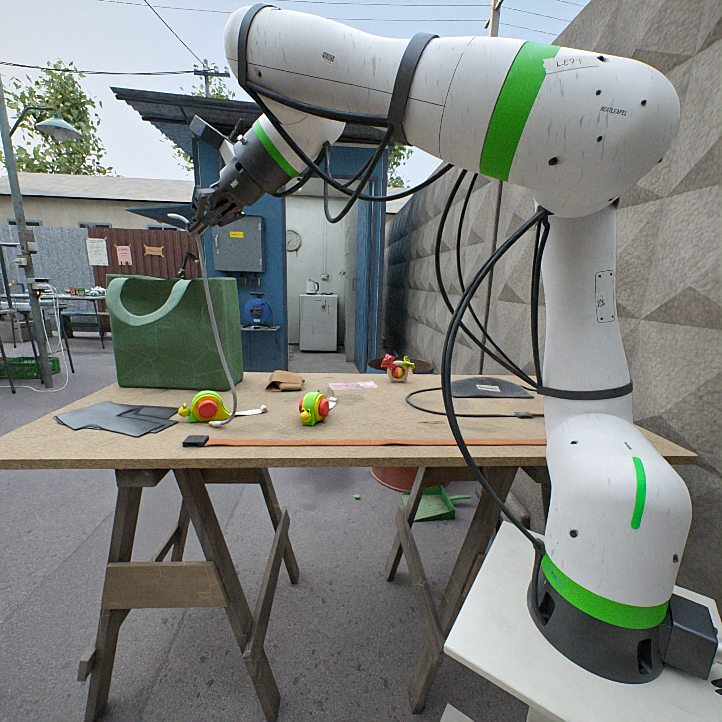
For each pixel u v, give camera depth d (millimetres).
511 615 483
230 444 704
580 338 535
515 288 1597
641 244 950
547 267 554
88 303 6094
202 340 1001
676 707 382
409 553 1160
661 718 372
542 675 410
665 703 386
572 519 419
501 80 347
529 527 1490
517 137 360
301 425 815
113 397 959
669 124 320
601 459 406
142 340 1005
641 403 932
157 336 1000
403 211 4434
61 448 675
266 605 960
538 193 460
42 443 692
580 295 527
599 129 328
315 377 1214
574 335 539
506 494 797
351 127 3177
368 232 3605
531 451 723
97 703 863
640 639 402
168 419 816
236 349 1096
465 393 1064
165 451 676
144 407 873
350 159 3400
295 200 5426
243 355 3751
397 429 810
